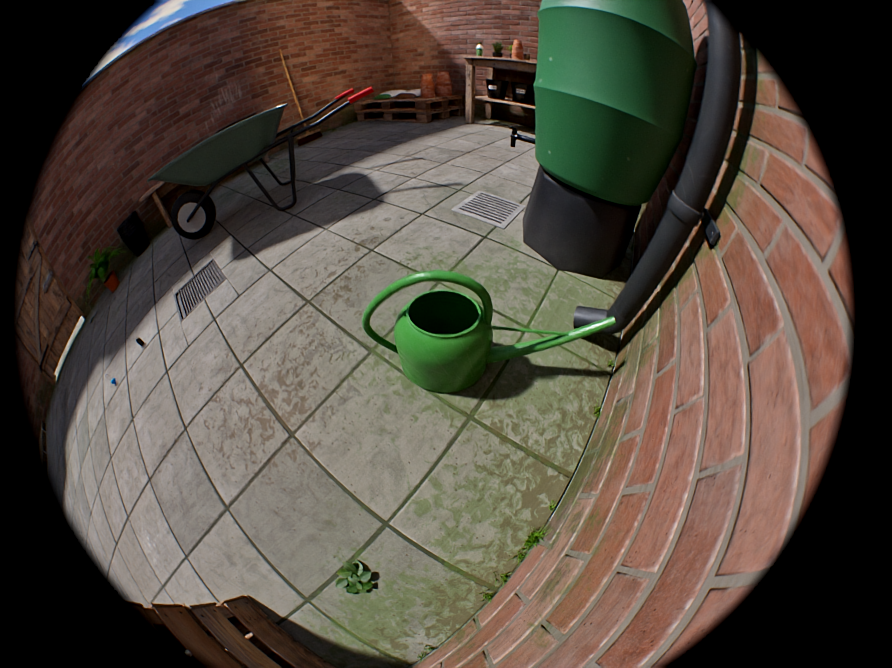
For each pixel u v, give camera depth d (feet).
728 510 0.207
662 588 0.206
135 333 2.414
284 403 1.939
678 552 0.276
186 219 3.390
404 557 1.236
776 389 0.230
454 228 3.340
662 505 0.517
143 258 4.002
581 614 0.378
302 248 3.242
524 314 2.453
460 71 7.641
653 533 0.451
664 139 1.249
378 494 1.526
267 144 3.109
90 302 2.957
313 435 1.781
